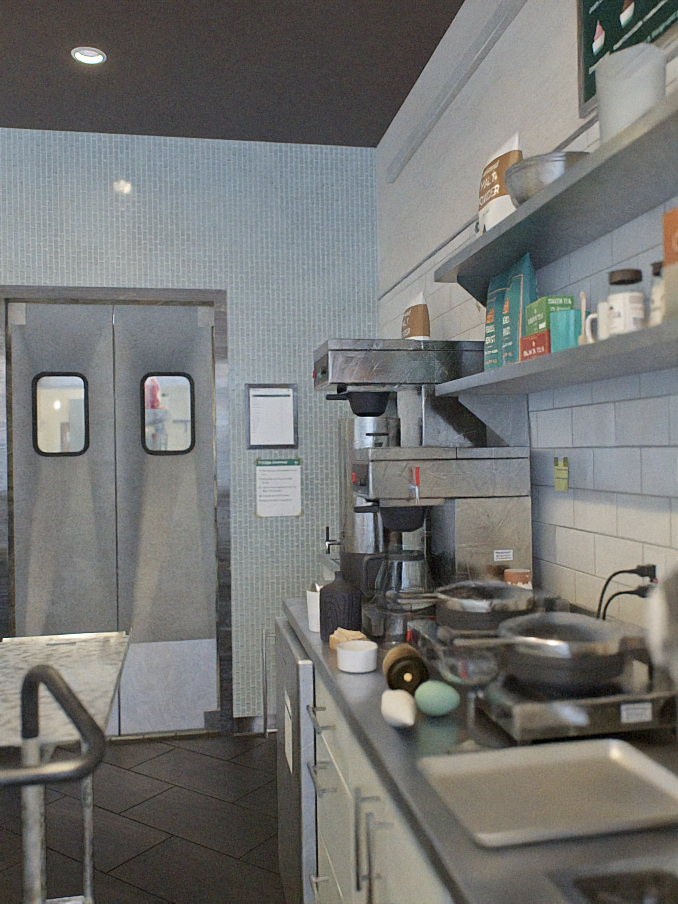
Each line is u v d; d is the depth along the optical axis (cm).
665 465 158.4
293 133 377.4
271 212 387.8
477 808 103.8
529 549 203.8
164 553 383.6
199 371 387.3
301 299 390.2
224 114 354.9
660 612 62.3
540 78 212.3
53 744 141.2
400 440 242.3
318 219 391.9
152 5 267.7
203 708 386.2
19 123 360.9
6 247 365.5
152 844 277.3
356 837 128.9
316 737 198.4
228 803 308.7
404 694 134.6
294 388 388.0
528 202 163.1
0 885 252.5
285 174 389.2
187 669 385.0
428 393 233.6
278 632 241.6
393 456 197.5
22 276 366.6
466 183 269.9
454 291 282.9
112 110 348.9
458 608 166.0
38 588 373.0
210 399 388.2
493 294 212.6
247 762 349.3
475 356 236.3
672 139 124.2
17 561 371.4
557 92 202.7
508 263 205.9
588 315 162.2
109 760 354.1
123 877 256.0
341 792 165.1
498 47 240.4
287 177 389.3
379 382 231.0
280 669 237.5
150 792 320.0
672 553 156.5
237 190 384.9
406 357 232.4
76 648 190.6
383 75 320.5
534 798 106.5
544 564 213.7
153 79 320.6
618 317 141.5
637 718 126.1
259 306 386.3
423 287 320.4
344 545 239.6
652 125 119.2
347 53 302.2
